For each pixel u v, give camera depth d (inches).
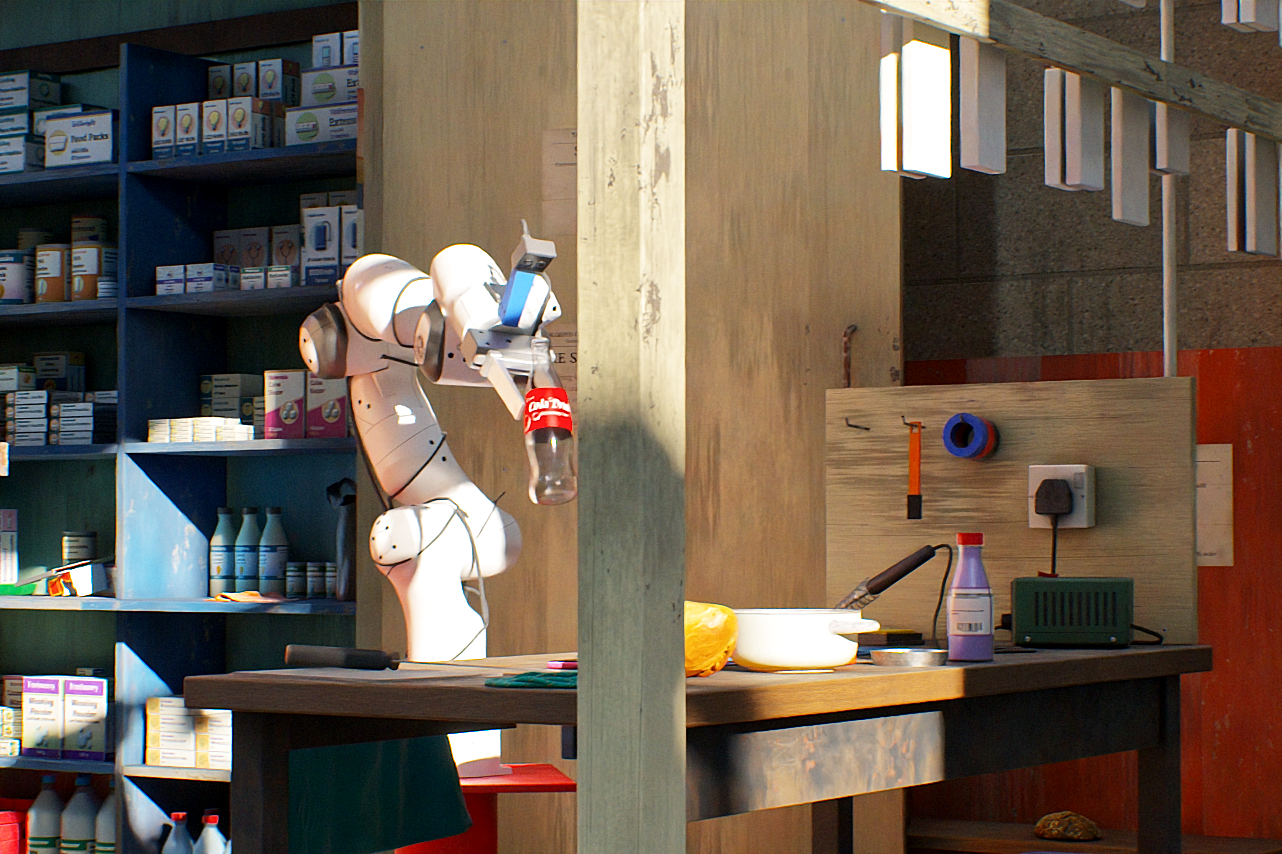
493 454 193.42
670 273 95.27
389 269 152.04
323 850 122.87
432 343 142.77
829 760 114.65
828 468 158.24
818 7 186.77
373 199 200.21
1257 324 194.16
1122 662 136.14
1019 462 151.69
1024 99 204.56
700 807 106.17
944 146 119.95
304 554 231.26
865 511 156.84
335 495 216.26
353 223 214.82
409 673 114.29
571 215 192.10
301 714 118.80
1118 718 139.49
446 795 128.93
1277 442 186.15
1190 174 197.24
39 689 231.28
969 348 206.40
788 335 186.65
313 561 230.70
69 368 242.29
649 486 93.86
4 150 234.14
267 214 234.65
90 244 229.77
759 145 187.80
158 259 228.48
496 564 157.98
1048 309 202.98
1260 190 151.94
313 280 216.81
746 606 186.95
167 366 229.11
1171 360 147.89
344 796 124.14
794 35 187.26
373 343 157.10
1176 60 198.09
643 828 93.16
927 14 115.94
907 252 209.50
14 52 250.66
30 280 235.46
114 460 243.46
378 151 200.10
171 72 230.26
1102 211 200.87
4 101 244.80
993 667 124.13
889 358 184.28
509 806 192.09
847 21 186.06
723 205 188.49
